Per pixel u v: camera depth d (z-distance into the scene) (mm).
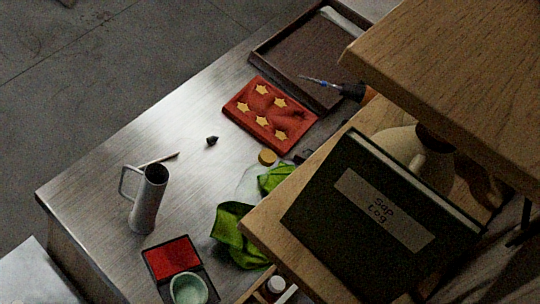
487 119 453
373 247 644
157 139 1437
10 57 2751
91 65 2729
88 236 1280
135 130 1453
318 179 661
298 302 1201
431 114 464
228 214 1236
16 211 2271
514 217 673
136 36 2847
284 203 774
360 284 691
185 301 1190
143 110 2577
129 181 1365
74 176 1371
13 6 2958
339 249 690
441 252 573
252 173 1384
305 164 811
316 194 676
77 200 1333
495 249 627
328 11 1691
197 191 1352
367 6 1733
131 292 1207
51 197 1336
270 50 1614
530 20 520
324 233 698
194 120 1474
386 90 486
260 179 1357
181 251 1249
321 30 1663
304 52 1611
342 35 1652
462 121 451
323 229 696
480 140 442
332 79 1555
